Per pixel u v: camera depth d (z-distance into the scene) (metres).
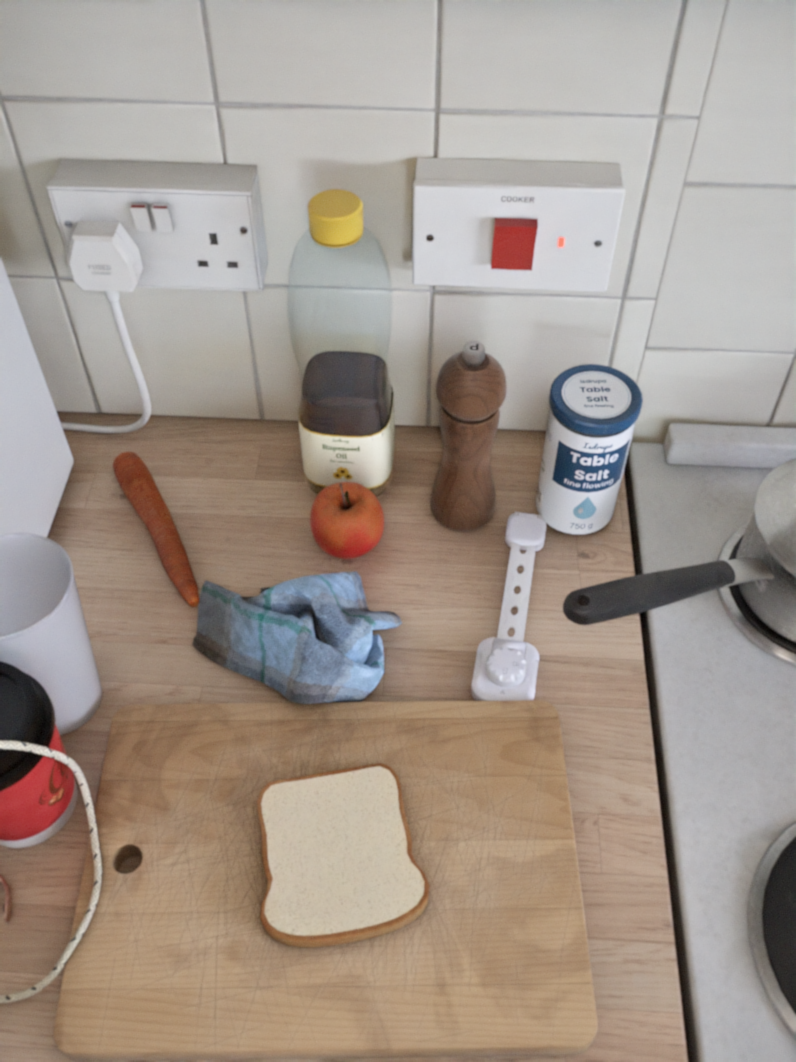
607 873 0.678
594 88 0.687
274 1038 0.596
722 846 0.688
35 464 0.810
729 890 0.669
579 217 0.721
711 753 0.731
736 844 0.688
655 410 0.909
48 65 0.697
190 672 0.777
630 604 0.695
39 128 0.734
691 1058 0.624
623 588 0.700
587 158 0.727
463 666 0.780
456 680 0.772
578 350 0.861
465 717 0.729
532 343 0.859
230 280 0.779
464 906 0.645
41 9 0.668
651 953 0.646
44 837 0.690
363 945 0.629
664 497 0.885
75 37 0.681
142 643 0.793
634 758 0.731
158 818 0.682
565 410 0.765
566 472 0.804
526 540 0.842
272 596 0.752
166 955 0.626
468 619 0.807
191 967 0.621
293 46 0.677
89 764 0.728
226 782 0.698
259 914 0.642
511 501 0.885
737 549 0.839
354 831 0.662
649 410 0.909
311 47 0.677
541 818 0.681
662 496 0.886
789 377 0.871
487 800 0.690
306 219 0.779
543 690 0.766
